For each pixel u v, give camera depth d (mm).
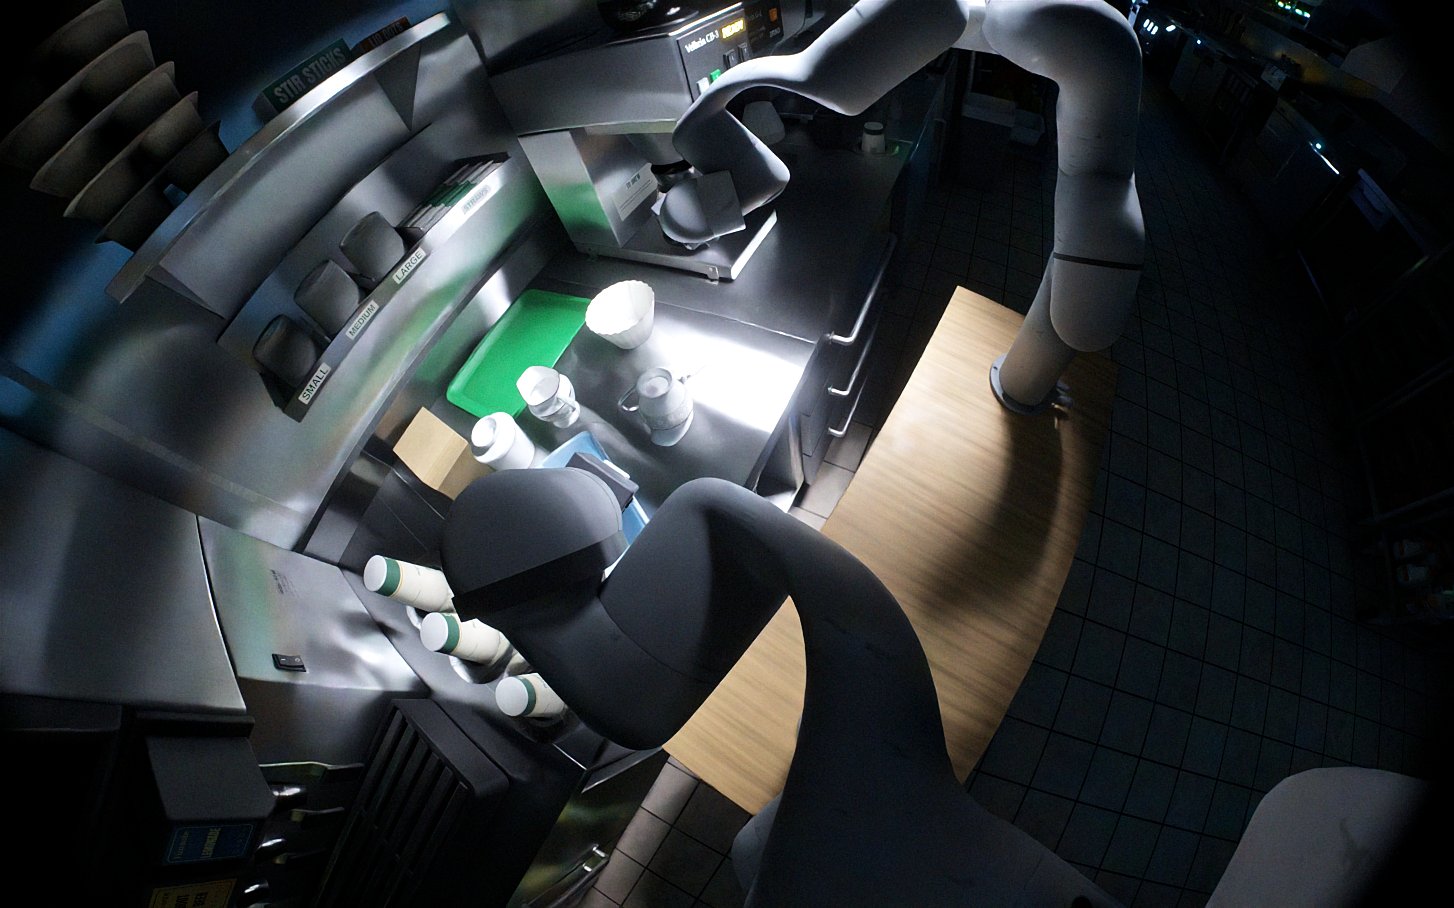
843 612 116
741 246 887
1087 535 1288
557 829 482
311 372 485
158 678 190
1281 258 1554
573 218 937
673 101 557
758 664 534
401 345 823
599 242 981
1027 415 617
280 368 485
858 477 632
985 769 1015
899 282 1725
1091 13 173
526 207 986
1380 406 789
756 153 413
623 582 180
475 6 589
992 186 2208
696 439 737
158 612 243
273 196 458
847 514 609
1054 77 239
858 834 70
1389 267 924
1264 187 1591
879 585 138
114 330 288
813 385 974
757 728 492
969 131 1979
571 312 954
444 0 530
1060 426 598
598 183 817
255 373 534
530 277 1054
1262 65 1533
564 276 1035
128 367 320
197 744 190
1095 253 305
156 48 196
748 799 445
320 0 353
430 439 802
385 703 502
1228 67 1734
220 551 431
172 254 340
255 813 185
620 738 161
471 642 573
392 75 498
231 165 270
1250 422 1257
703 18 484
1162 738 867
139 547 277
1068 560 503
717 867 1013
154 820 112
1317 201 1123
